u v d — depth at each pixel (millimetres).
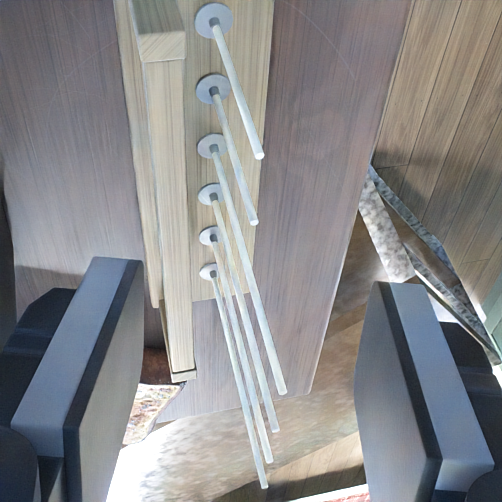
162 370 444
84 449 68
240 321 451
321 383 1706
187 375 362
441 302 1541
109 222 345
